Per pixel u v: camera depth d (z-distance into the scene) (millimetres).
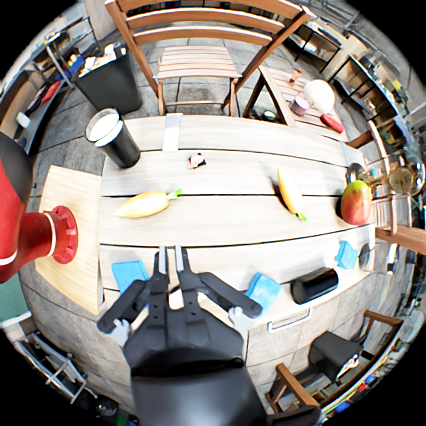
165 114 919
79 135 825
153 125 323
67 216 347
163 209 298
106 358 569
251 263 300
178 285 278
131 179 299
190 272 122
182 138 325
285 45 1449
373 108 1079
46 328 463
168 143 317
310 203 338
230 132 341
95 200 382
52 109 820
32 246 176
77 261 343
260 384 654
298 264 311
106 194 287
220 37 243
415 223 1523
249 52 1201
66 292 312
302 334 783
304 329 791
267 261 305
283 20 1382
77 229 357
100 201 283
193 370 50
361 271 334
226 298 100
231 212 312
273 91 518
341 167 377
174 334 73
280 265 306
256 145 343
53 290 611
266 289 268
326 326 809
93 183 388
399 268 1087
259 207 320
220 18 160
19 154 77
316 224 332
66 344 492
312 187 346
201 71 466
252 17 145
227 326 81
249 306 93
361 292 898
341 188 363
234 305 96
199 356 60
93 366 498
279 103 507
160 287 106
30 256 164
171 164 313
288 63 1266
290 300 296
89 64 389
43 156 752
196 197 308
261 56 316
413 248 155
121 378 527
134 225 286
